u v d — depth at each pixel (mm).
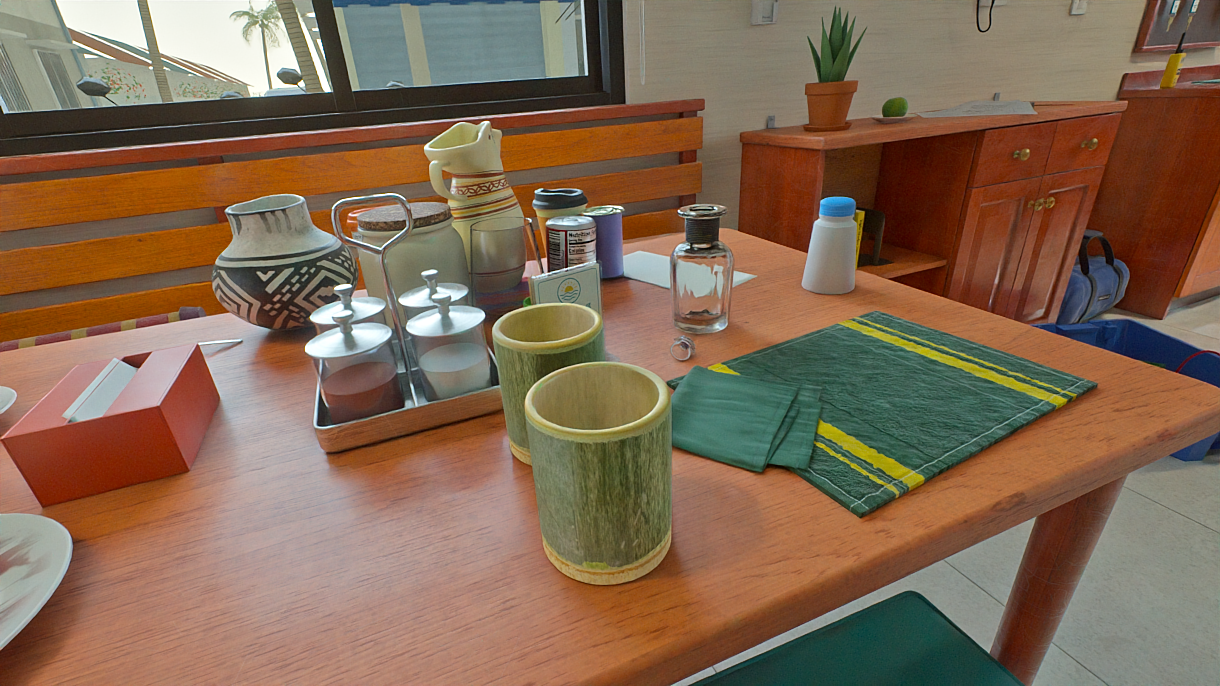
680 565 314
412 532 352
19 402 555
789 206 1515
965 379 468
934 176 1693
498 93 1403
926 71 1800
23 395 569
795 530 332
